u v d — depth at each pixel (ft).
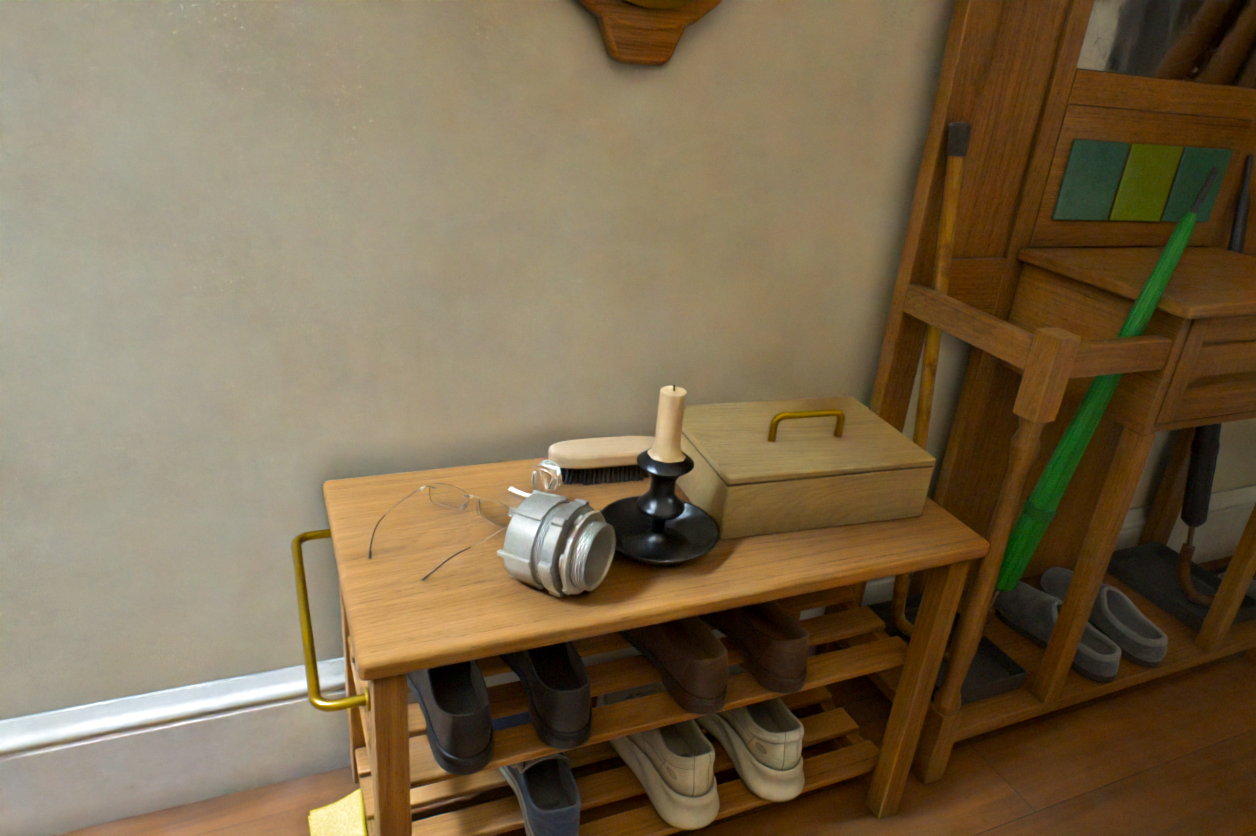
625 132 3.607
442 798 3.880
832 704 4.731
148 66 2.845
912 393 4.915
